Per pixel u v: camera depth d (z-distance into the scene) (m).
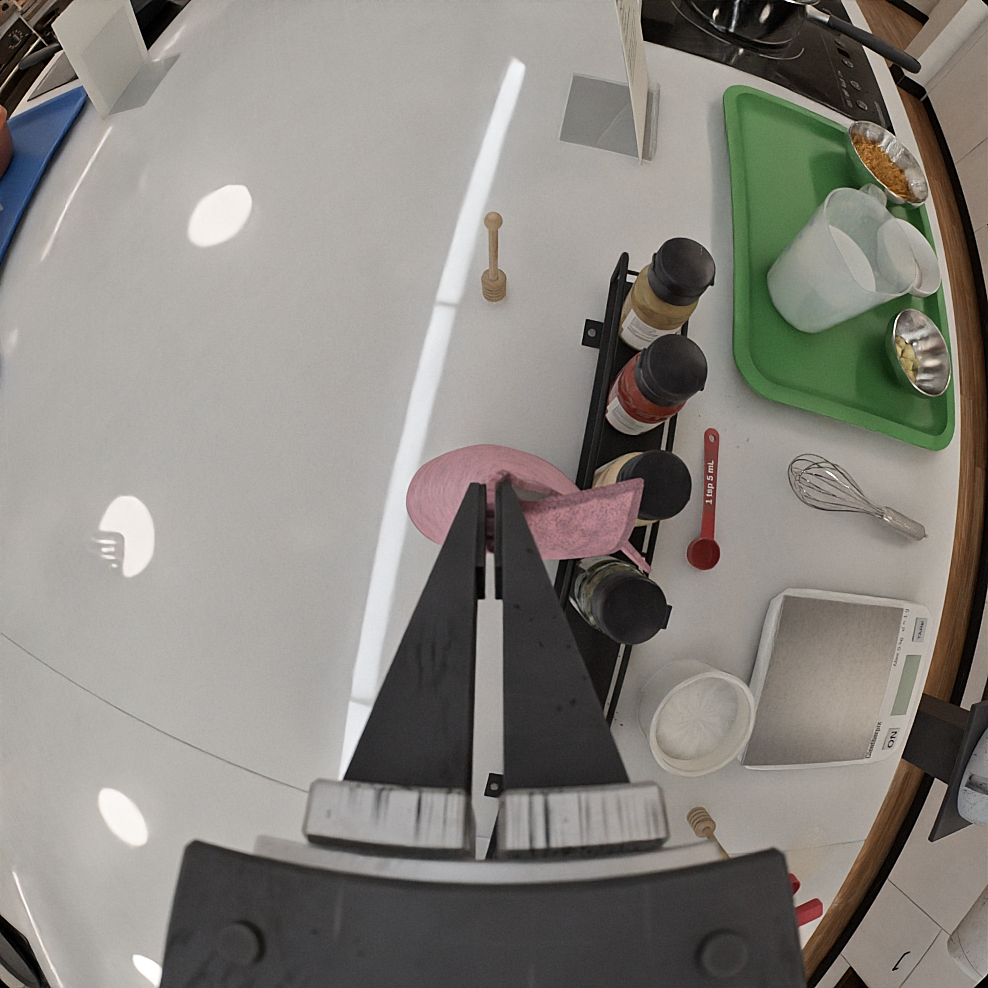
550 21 0.402
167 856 0.352
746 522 0.363
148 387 0.382
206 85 0.409
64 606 0.371
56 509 0.378
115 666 0.366
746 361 0.349
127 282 0.391
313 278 0.384
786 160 0.379
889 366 0.348
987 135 0.986
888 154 0.346
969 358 1.311
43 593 0.373
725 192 0.382
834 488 0.362
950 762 0.448
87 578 0.372
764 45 0.387
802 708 0.333
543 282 0.379
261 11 0.419
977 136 1.052
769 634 0.341
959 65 0.979
